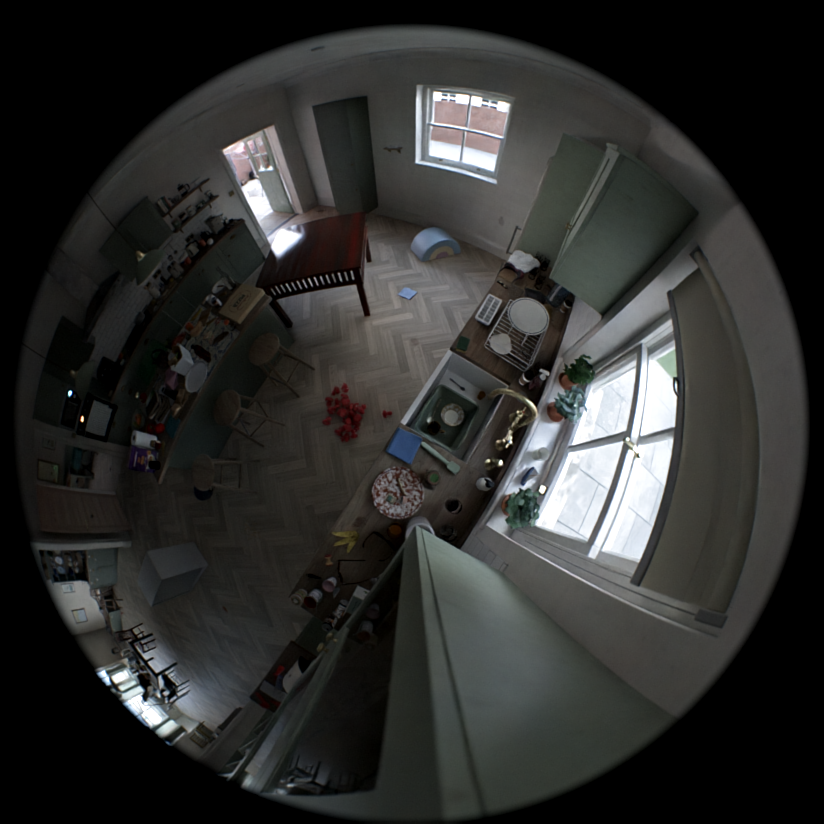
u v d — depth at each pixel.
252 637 1.663
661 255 0.387
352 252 1.788
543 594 0.409
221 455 2.139
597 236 0.542
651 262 0.447
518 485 1.043
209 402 1.713
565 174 0.764
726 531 0.104
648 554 0.251
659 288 0.453
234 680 1.400
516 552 0.641
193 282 1.881
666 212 0.233
